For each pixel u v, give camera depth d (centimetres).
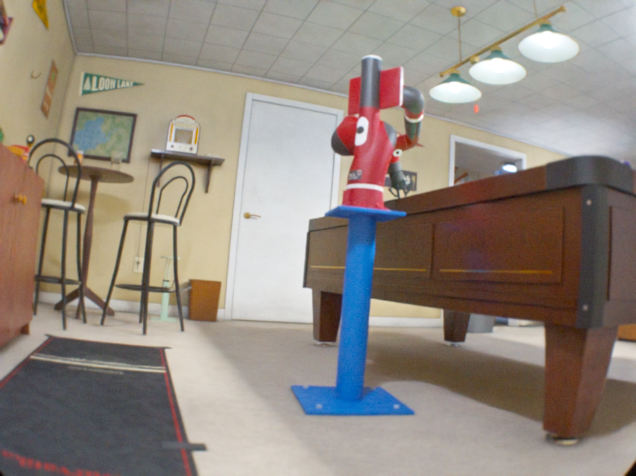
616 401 156.0
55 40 294.7
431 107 473.8
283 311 428.8
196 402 149.7
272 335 337.3
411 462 109.7
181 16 320.9
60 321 275.5
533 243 129.9
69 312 324.6
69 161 372.5
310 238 316.2
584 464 95.7
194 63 407.1
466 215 163.4
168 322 348.6
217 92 420.3
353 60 383.1
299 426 135.9
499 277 142.5
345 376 166.5
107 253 379.9
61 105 368.3
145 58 396.3
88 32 339.4
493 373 233.7
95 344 220.3
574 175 115.4
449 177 496.9
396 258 205.7
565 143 526.8
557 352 121.4
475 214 158.6
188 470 93.2
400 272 201.1
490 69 256.3
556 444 116.3
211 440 115.8
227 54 386.4
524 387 198.1
